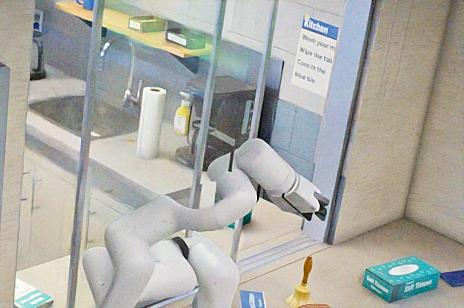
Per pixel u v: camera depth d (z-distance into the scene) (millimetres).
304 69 3571
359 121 2900
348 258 2969
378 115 2977
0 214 1814
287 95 3653
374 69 2859
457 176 3183
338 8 3415
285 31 3606
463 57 3092
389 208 3266
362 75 2854
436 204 3260
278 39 3637
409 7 2890
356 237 3132
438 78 3171
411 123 3169
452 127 3165
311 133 3602
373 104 2929
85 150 2119
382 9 2774
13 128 1875
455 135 3162
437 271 2829
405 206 3352
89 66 2049
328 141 2959
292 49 3597
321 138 2977
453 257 3089
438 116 3196
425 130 3241
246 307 2460
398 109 3064
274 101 3695
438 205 3255
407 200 3342
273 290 2695
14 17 1781
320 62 3512
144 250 1877
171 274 2070
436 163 3233
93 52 2034
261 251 2916
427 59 3097
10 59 1809
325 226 3026
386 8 2789
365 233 3174
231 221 1891
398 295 2734
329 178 2981
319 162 2999
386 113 3012
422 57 3066
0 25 1763
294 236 3068
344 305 2670
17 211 1960
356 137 2920
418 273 2797
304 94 3593
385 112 3005
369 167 3052
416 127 3207
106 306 1913
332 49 3464
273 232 3074
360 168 3008
